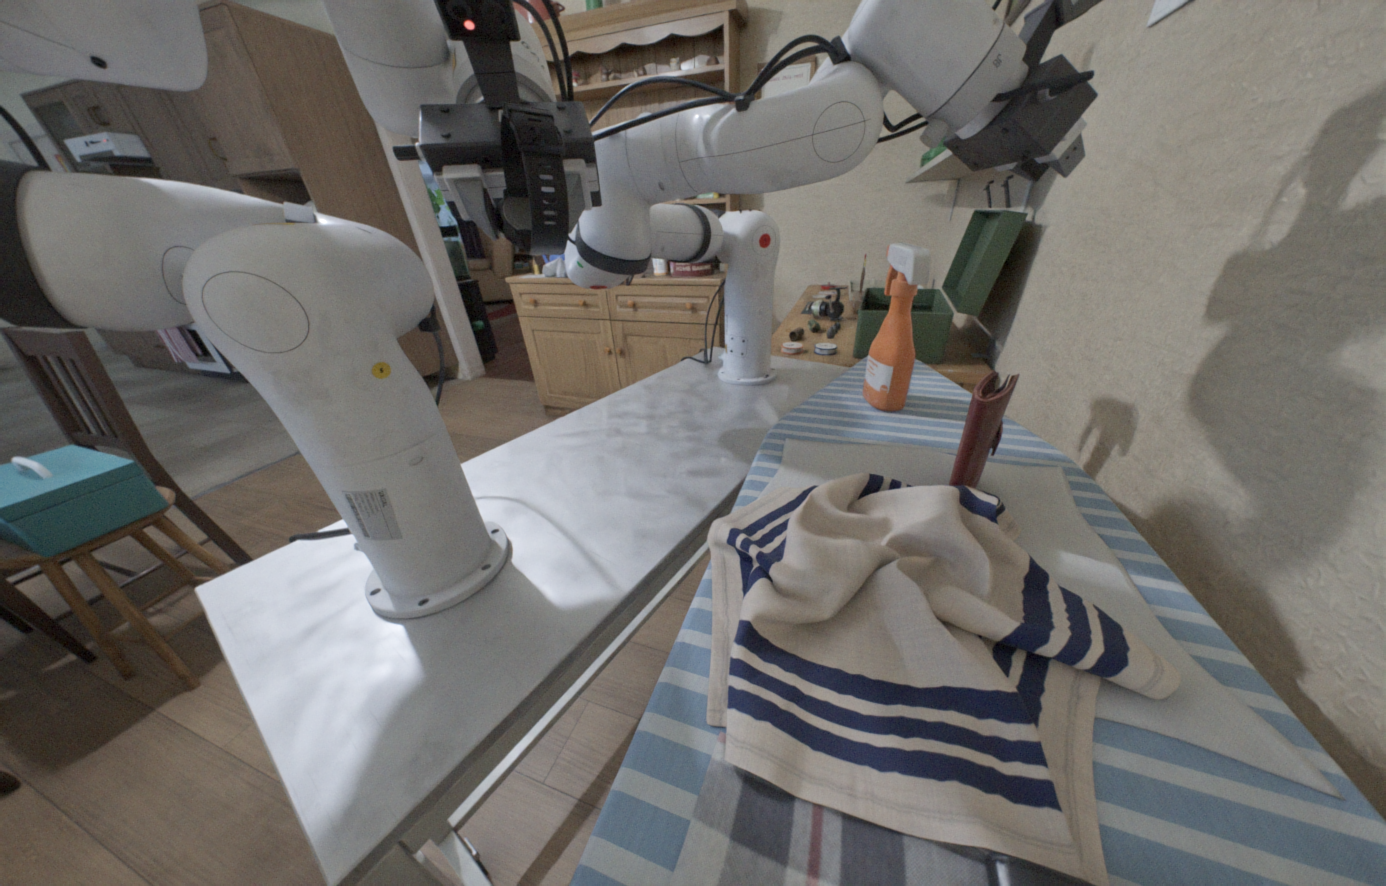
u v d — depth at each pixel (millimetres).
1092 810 200
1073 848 184
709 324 2035
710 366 936
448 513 360
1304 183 345
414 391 319
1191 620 289
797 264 2194
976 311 914
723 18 1656
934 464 472
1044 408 727
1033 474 448
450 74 324
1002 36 325
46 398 1321
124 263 234
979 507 352
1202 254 437
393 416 306
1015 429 541
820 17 1712
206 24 1988
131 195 250
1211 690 246
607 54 1984
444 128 261
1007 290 973
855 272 2124
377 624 358
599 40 1825
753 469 481
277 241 241
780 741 222
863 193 1953
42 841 876
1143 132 559
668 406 747
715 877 184
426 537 350
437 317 3104
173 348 3379
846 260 2111
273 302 239
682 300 2016
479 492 528
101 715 1103
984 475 450
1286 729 228
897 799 205
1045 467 457
